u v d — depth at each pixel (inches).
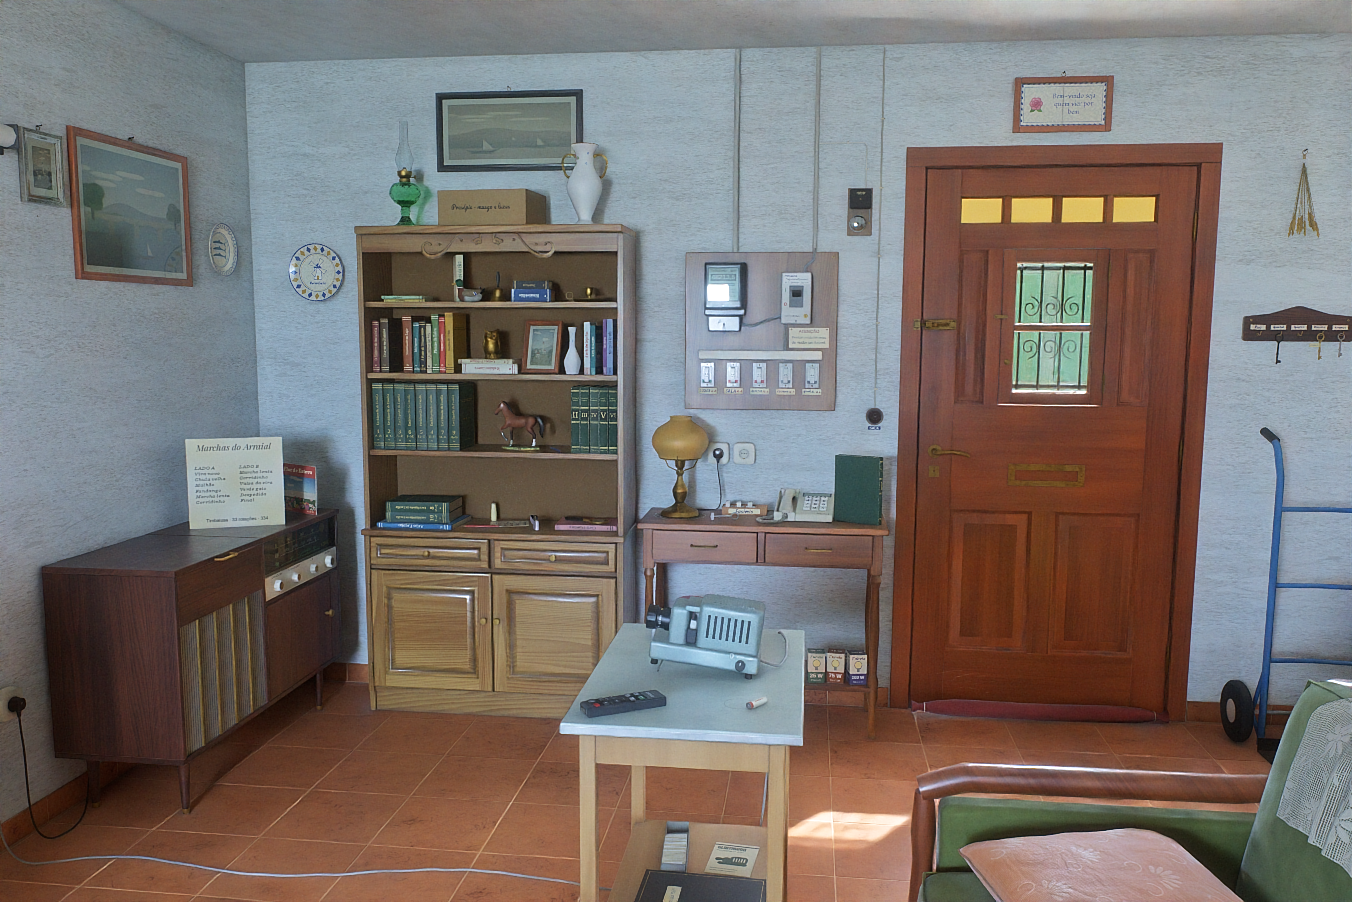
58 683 126.43
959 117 156.21
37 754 126.01
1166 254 154.90
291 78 168.06
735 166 160.24
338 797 134.90
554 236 153.21
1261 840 77.82
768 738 77.41
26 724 124.12
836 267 160.11
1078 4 136.40
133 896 111.10
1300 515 156.93
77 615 125.02
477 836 124.74
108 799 133.88
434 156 166.70
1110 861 73.94
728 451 165.03
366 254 158.69
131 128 141.07
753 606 89.58
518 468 169.81
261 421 175.67
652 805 133.12
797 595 167.89
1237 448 156.91
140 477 144.59
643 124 162.07
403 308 169.00
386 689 165.03
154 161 145.50
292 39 154.76
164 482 150.03
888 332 161.23
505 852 121.00
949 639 166.17
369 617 163.43
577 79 162.49
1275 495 146.87
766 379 163.46
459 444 160.58
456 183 166.78
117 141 137.17
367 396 160.13
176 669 124.24
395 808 131.89
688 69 160.24
